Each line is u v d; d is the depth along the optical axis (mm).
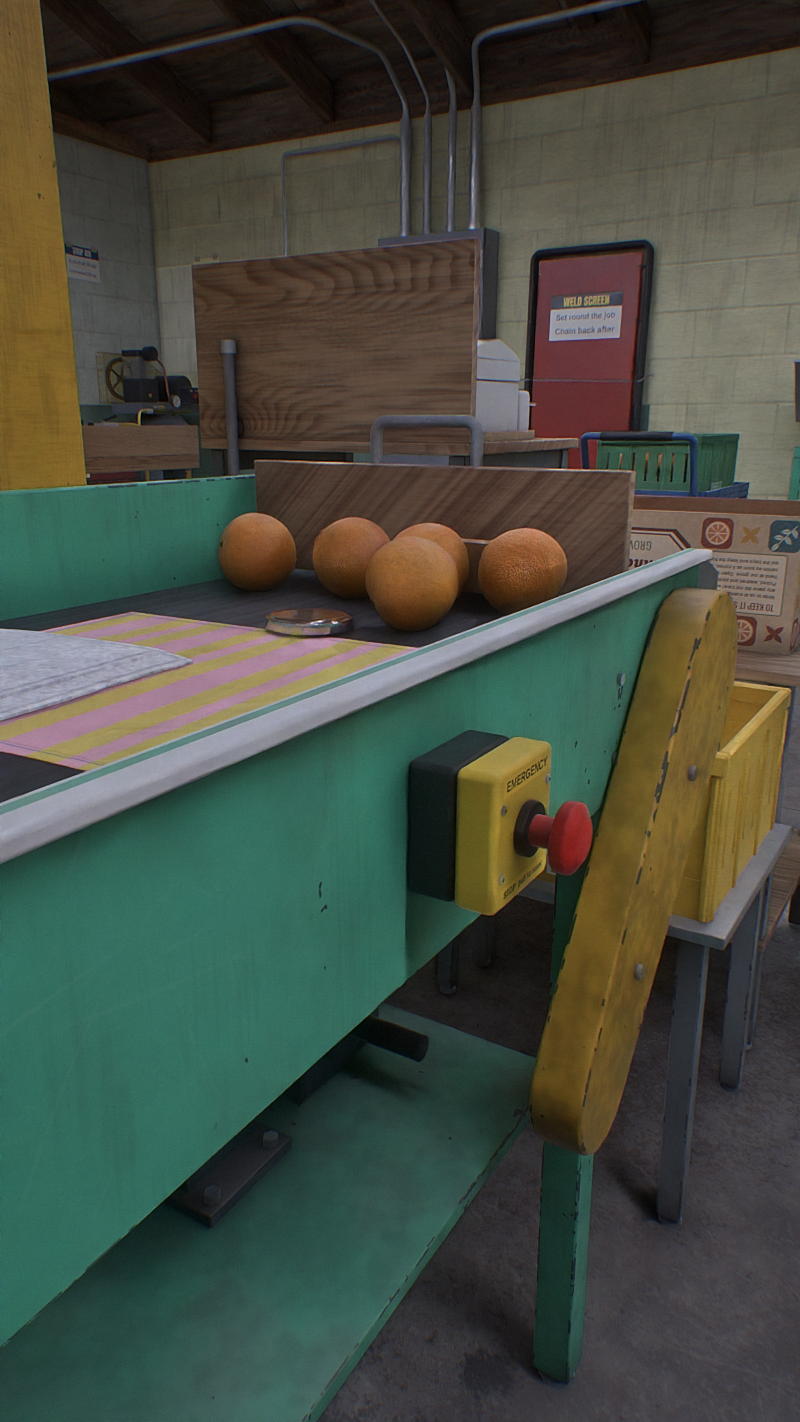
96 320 5896
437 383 1617
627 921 799
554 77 4743
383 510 978
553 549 799
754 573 1491
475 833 530
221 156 5775
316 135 5429
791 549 1457
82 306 5799
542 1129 797
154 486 945
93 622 799
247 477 1056
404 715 535
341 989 522
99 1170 387
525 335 5079
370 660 678
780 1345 1091
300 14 4903
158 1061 406
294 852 466
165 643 724
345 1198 820
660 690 853
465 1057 998
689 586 974
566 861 528
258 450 1843
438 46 4617
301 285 1707
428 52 5031
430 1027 1046
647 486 3417
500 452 1709
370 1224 795
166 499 961
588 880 822
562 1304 1006
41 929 343
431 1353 1076
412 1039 912
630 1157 1354
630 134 4604
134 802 355
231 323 1802
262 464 1043
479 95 4850
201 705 571
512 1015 1667
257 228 5764
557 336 4917
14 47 1488
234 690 602
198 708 565
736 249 4484
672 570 876
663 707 846
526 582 790
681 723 846
